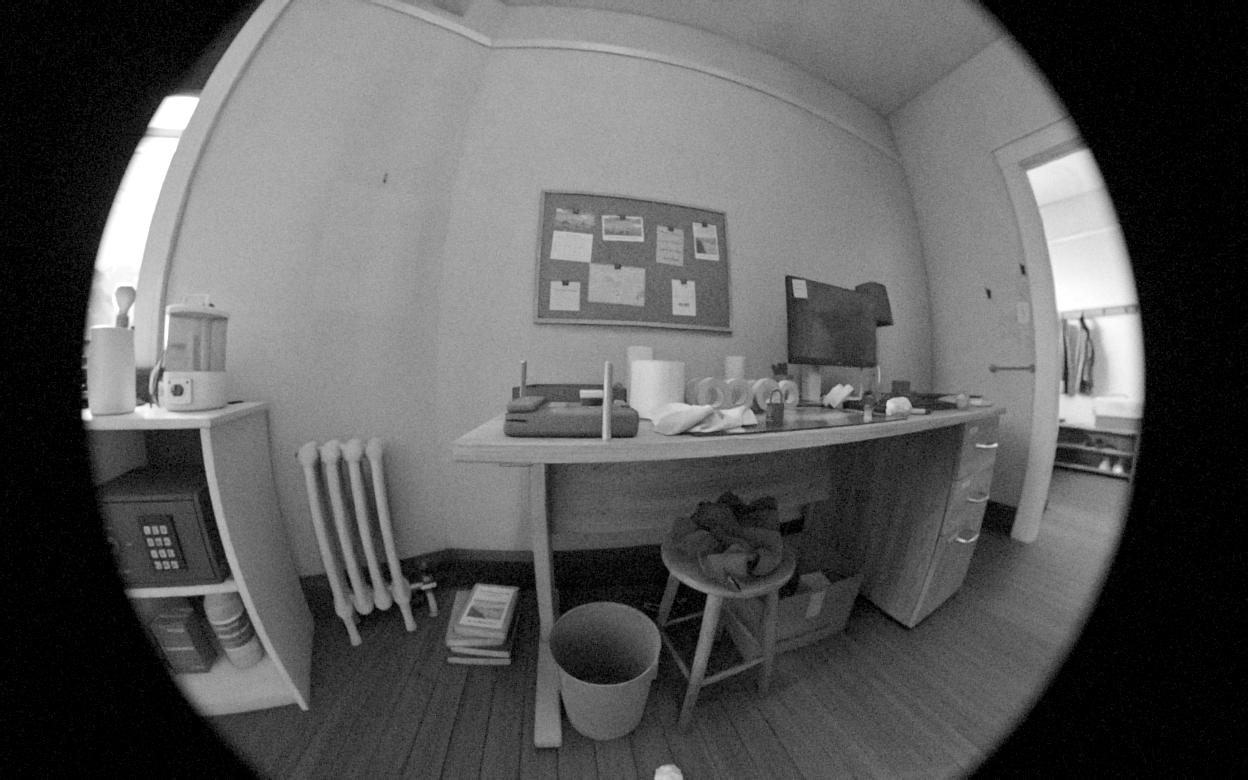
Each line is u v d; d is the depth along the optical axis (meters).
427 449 0.904
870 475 0.823
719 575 0.434
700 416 0.373
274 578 0.405
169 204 0.252
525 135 0.935
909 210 1.304
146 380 0.270
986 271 0.924
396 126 0.714
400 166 0.758
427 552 0.883
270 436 0.556
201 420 0.255
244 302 0.486
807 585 0.737
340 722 0.300
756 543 0.486
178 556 0.190
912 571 0.590
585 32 0.944
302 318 0.617
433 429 0.919
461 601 0.754
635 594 0.973
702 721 0.452
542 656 0.633
